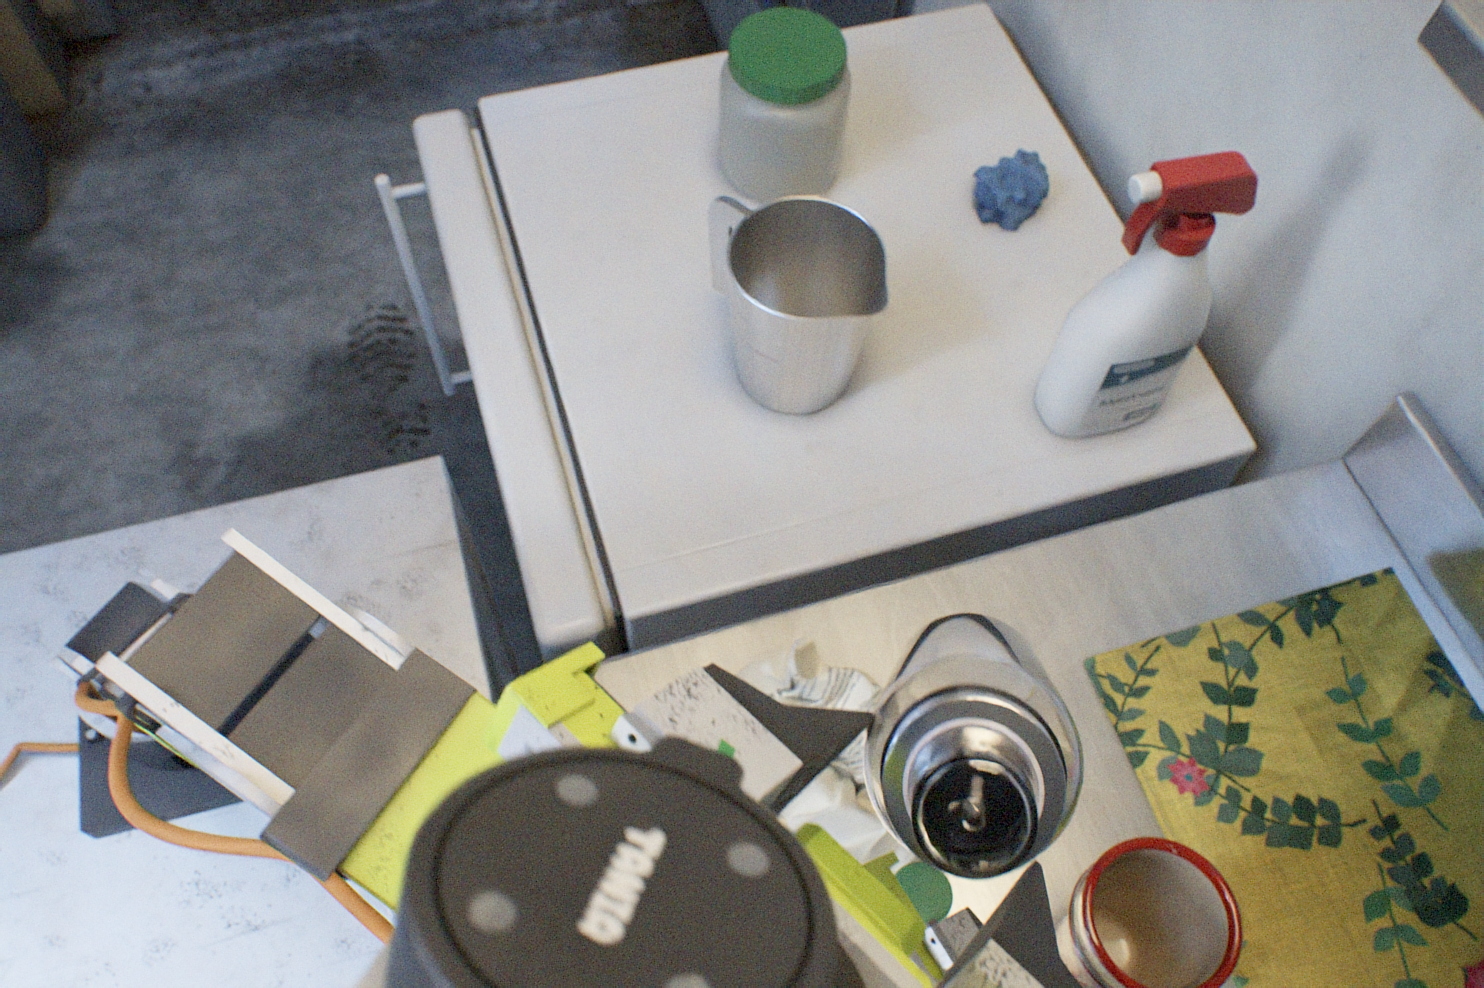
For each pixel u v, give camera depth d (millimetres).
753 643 785
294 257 2090
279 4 2413
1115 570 819
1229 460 935
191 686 381
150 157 2197
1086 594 809
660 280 999
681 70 1125
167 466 1874
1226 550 829
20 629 809
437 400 1950
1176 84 972
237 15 2394
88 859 735
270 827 366
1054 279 1011
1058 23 1125
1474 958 698
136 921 718
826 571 881
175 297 2039
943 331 980
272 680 429
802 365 866
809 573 875
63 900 723
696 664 777
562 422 932
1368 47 767
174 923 718
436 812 170
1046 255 1024
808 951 163
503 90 2309
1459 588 788
